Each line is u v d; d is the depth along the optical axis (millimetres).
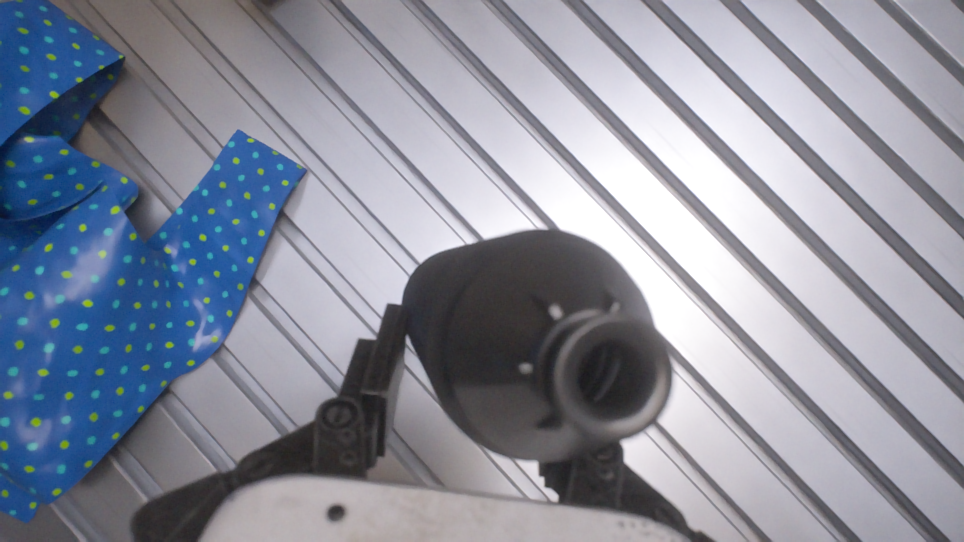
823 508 342
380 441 159
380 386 148
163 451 325
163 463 324
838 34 380
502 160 354
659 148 359
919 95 370
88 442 285
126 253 285
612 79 363
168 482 323
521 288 95
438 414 334
